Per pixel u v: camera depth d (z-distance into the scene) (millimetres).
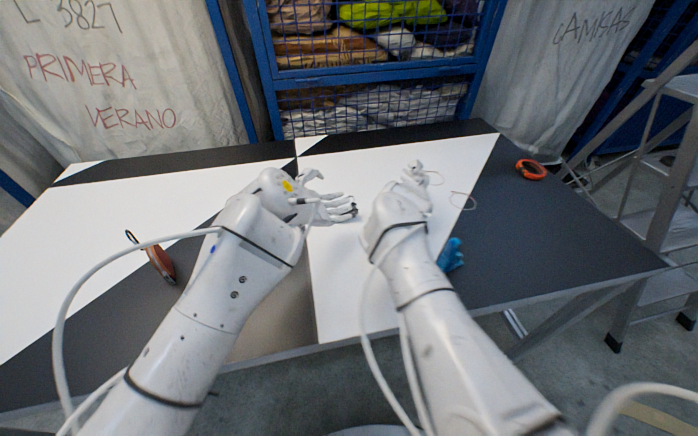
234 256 283
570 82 1385
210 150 974
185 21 1025
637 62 1483
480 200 756
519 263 602
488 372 253
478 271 589
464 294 550
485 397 233
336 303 540
